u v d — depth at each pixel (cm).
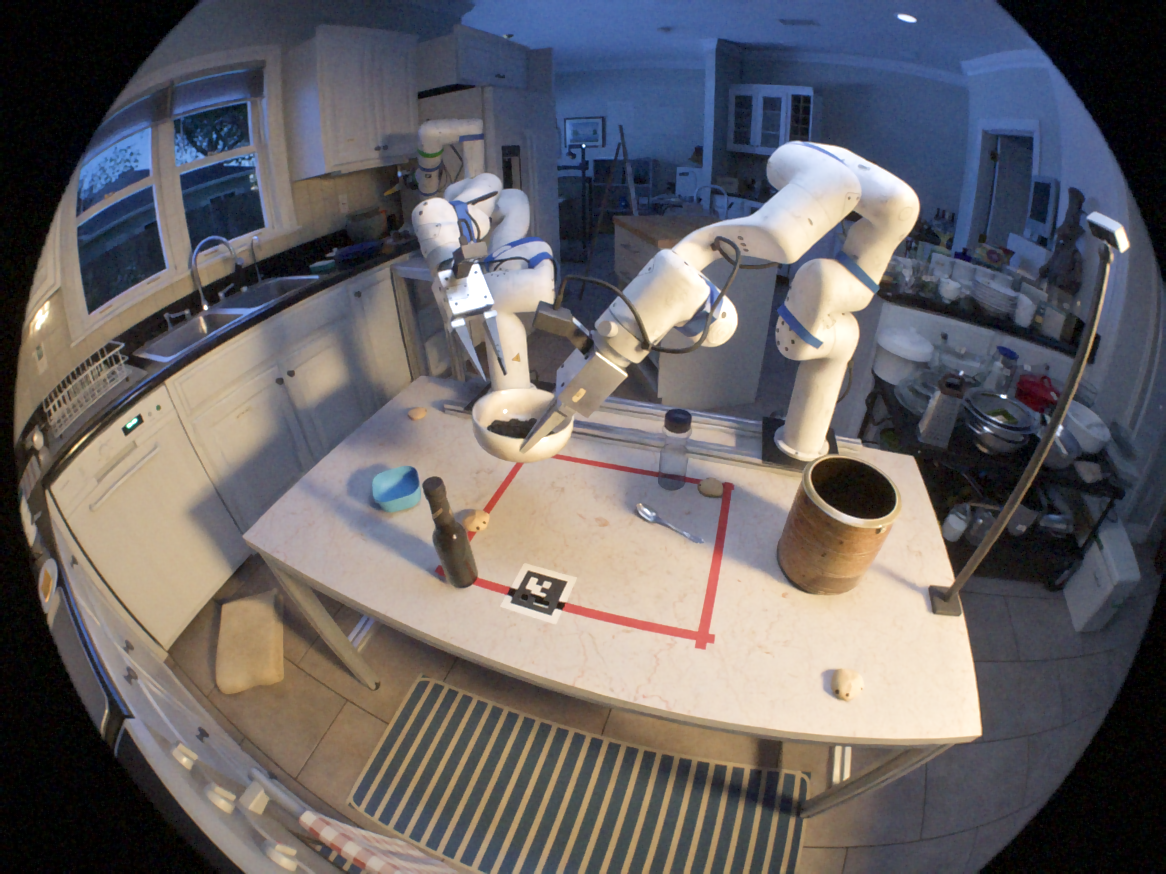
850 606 63.5
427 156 169.1
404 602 65.9
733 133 430.0
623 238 239.6
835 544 58.8
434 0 211.6
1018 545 124.1
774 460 89.8
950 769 80.9
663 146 556.5
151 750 21.4
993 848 42.9
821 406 83.4
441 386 123.9
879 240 59.1
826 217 49.9
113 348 109.1
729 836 80.7
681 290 49.8
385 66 178.9
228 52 106.1
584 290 422.8
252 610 123.9
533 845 80.5
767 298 215.7
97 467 77.0
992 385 134.3
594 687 55.3
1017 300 130.2
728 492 87.5
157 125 96.1
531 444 63.7
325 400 176.6
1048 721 76.9
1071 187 103.1
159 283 130.6
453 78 202.1
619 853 79.0
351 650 103.5
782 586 68.2
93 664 24.9
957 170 300.2
